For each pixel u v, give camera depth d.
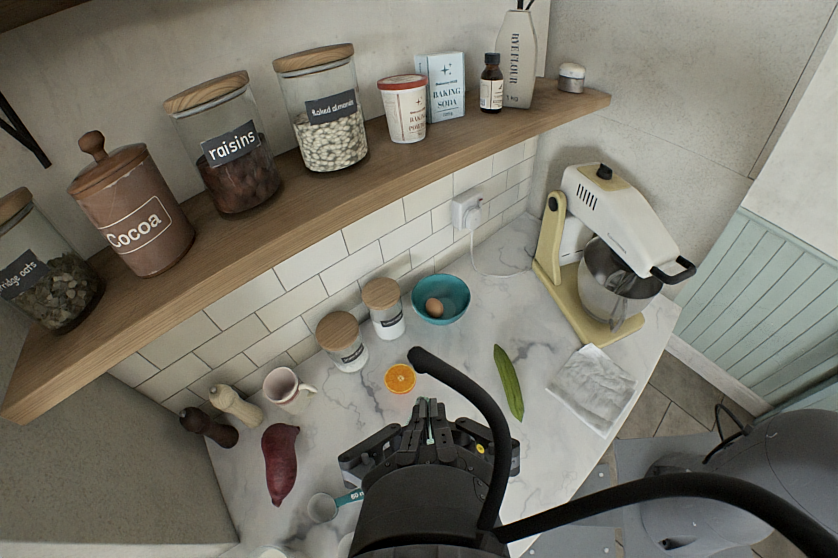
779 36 0.277
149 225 0.218
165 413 0.466
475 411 0.592
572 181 0.637
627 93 0.576
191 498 0.373
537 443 0.526
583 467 0.476
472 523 0.096
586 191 0.598
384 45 0.428
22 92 0.162
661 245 0.490
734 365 1.133
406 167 0.342
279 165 0.389
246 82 0.238
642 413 1.264
